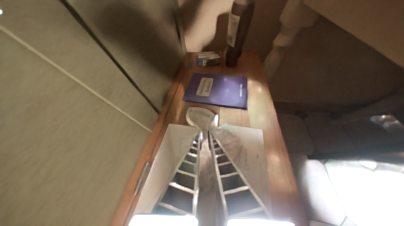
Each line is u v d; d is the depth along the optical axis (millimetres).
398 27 105
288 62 492
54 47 98
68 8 108
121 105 173
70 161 121
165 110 306
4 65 78
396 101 436
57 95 106
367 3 129
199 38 468
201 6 376
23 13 81
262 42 440
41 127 98
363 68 459
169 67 341
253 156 211
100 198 159
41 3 89
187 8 387
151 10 231
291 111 756
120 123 181
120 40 167
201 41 478
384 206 452
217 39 459
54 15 96
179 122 278
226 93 309
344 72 487
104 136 156
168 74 338
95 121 142
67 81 112
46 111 100
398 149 306
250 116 264
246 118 262
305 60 471
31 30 85
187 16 408
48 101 101
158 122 285
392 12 109
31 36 85
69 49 108
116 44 161
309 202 485
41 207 102
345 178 518
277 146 217
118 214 184
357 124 655
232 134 237
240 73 362
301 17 260
